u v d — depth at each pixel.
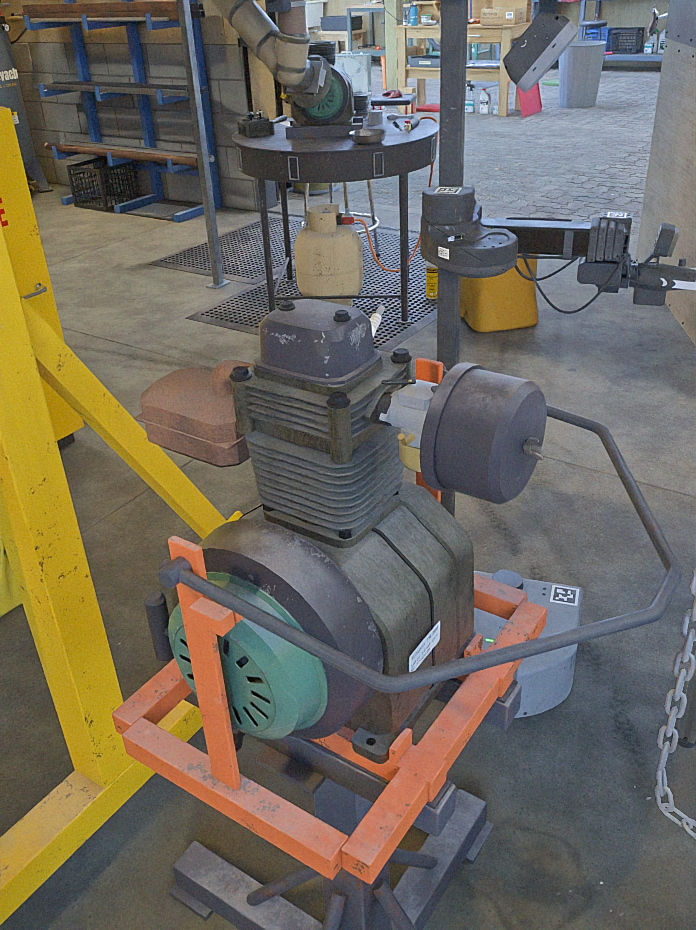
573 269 4.298
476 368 0.695
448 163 1.419
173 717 1.594
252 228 5.206
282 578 0.730
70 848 1.424
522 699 1.751
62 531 1.227
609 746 1.735
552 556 2.283
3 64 5.742
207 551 0.774
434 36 8.362
